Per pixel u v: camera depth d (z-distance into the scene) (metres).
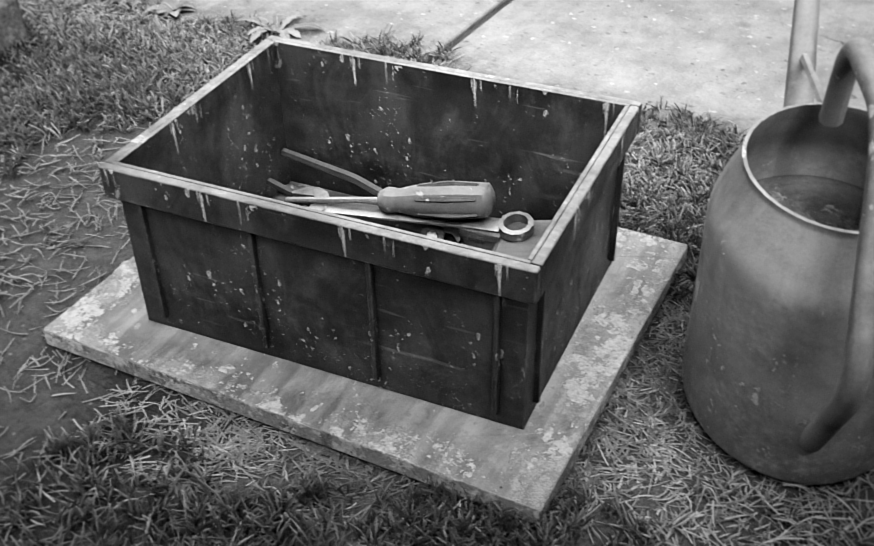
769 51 1.373
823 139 0.853
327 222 0.770
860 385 0.653
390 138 1.021
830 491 0.795
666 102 1.254
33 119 1.254
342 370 0.868
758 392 0.763
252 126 1.011
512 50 1.392
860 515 0.775
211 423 0.862
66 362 0.924
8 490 0.811
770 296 0.717
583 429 0.821
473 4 1.511
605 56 1.373
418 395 0.848
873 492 0.794
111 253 1.052
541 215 0.999
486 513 0.770
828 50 1.370
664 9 1.484
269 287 0.847
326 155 1.066
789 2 1.491
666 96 1.283
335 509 0.788
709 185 1.114
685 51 1.379
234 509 0.771
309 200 0.997
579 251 0.854
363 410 0.842
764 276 0.717
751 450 0.794
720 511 0.780
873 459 0.793
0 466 0.831
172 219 0.848
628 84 1.310
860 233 0.644
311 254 0.806
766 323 0.729
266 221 0.794
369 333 0.830
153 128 0.882
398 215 0.973
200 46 1.400
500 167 0.987
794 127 0.840
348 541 0.765
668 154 1.165
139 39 1.443
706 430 0.831
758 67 1.338
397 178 1.045
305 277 0.823
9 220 1.102
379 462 0.815
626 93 1.292
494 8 1.511
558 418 0.831
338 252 0.782
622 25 1.446
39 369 0.918
